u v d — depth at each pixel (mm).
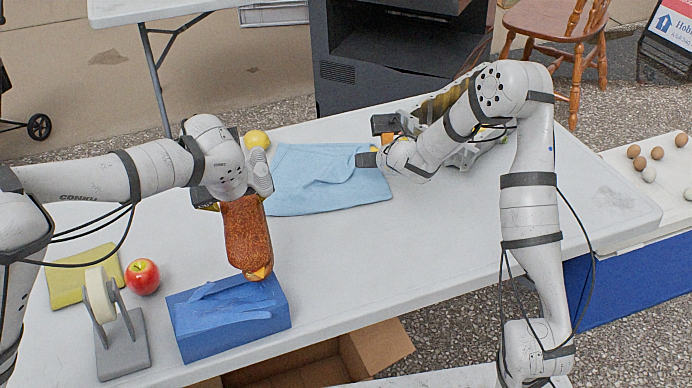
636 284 2083
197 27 4226
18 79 3726
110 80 3681
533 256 980
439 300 1367
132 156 806
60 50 4016
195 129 897
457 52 2402
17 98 3549
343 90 2491
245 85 3583
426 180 1268
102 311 1113
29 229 671
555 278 977
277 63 3782
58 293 1337
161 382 1192
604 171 1647
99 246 1468
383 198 1574
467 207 1551
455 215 1529
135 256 1452
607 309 2110
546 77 1004
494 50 3826
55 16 4449
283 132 1840
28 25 4341
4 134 3258
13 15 4487
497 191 1596
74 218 1565
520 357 961
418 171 1250
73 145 3160
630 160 2178
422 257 1420
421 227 1499
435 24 2652
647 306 2205
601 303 2071
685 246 2055
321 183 1629
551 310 991
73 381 1192
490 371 1308
